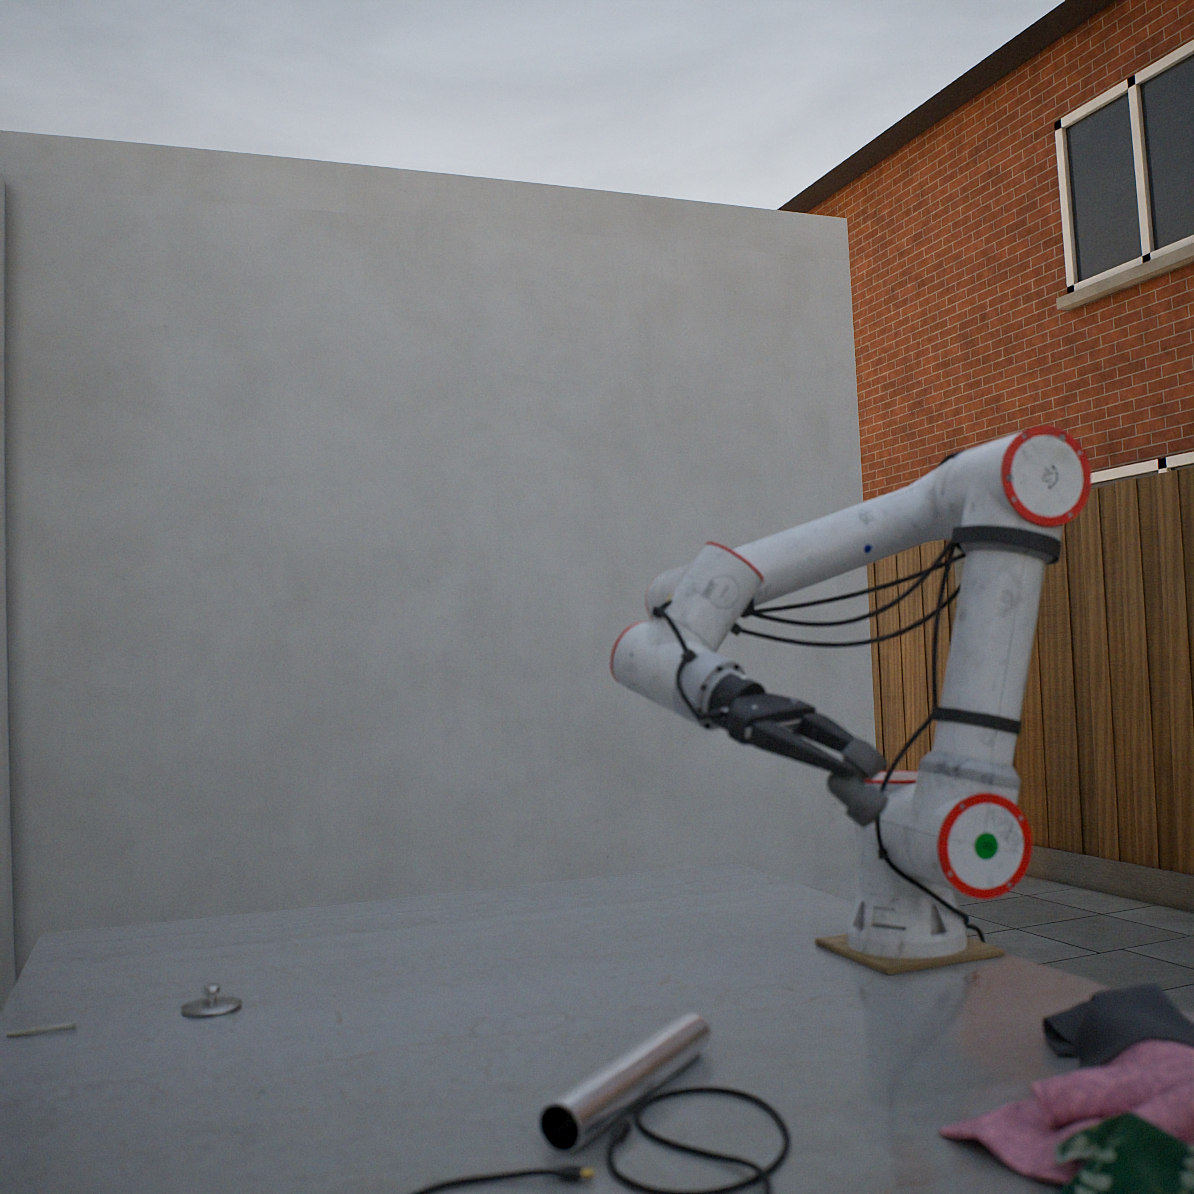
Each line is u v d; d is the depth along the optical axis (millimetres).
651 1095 1025
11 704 2976
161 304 3170
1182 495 4727
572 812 3497
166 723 3108
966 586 1366
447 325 3454
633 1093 977
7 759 2920
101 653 3062
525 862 3436
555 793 3482
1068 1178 803
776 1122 953
